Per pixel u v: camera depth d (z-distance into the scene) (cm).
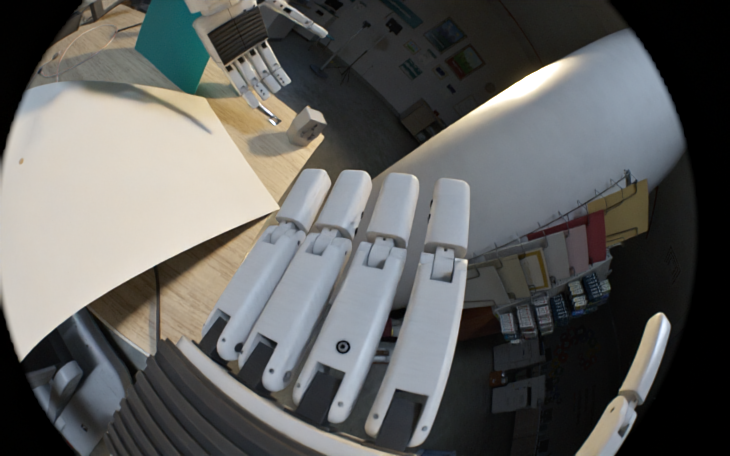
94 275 6.7
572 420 257.5
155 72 21.1
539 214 62.0
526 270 66.8
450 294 5.2
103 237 8.2
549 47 177.9
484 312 136.5
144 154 13.8
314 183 9.2
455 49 357.4
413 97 483.9
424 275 5.8
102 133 9.3
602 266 76.0
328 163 214.2
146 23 13.4
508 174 65.6
